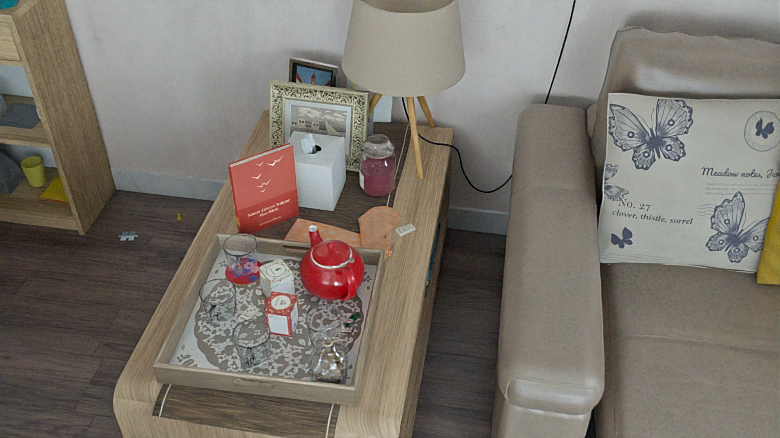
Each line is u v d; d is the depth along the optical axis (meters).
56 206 2.700
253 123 2.615
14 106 2.583
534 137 2.138
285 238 2.022
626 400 1.690
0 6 2.184
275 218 2.055
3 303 2.457
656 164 1.858
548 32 2.234
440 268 2.597
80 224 2.673
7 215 2.734
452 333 2.379
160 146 2.747
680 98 1.876
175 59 2.504
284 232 2.044
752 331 1.817
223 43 2.436
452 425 2.128
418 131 2.414
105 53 2.534
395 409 1.625
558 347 1.570
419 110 2.474
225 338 1.751
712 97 1.899
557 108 2.255
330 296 1.789
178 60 2.504
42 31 2.327
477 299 2.490
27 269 2.574
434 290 2.439
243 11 2.353
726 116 1.831
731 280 1.937
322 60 2.416
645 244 1.928
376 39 1.963
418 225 2.074
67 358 2.292
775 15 2.099
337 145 2.091
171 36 2.451
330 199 2.086
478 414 2.156
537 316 1.633
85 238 2.692
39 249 2.648
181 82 2.557
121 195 2.874
